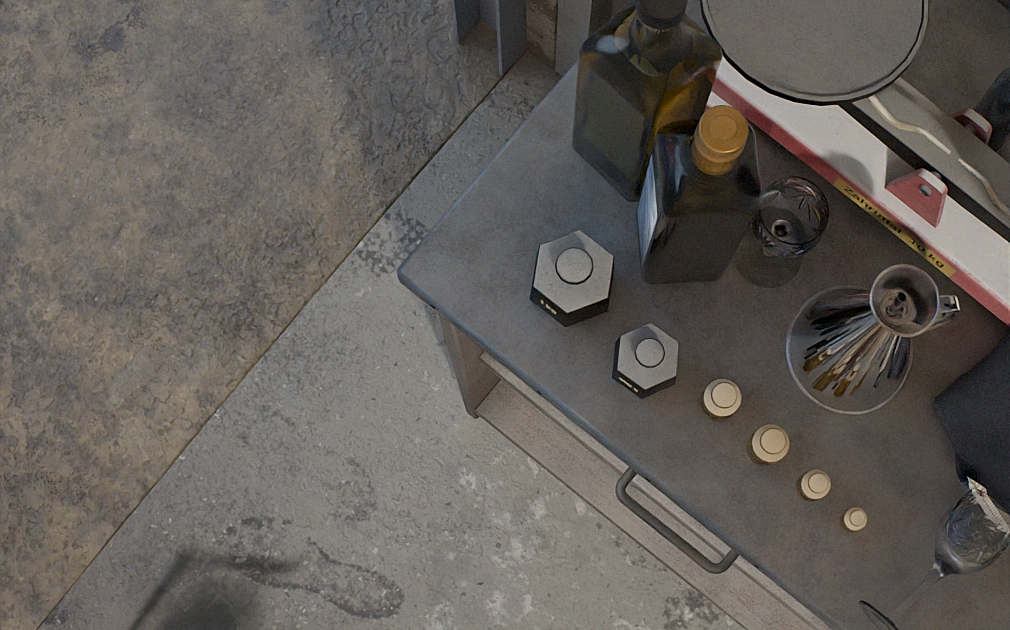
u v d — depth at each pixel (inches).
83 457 80.11
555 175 48.18
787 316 47.23
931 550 45.74
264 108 83.90
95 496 79.69
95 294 81.88
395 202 82.75
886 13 41.50
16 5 85.40
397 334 81.31
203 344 81.28
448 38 84.61
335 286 81.85
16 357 81.22
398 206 82.70
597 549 78.99
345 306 81.63
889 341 41.72
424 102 83.87
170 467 79.98
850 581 45.59
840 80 41.10
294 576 78.81
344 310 81.59
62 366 81.10
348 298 81.72
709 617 78.23
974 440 45.72
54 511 79.53
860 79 41.11
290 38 84.71
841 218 47.84
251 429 80.36
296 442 80.21
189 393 80.76
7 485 79.82
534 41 82.13
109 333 81.44
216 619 78.31
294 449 80.14
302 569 78.88
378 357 81.08
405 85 84.08
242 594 78.63
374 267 82.04
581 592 78.55
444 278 47.55
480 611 78.40
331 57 84.45
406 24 84.81
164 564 78.96
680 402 46.73
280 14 85.02
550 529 79.22
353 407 80.56
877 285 40.00
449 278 47.55
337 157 83.28
